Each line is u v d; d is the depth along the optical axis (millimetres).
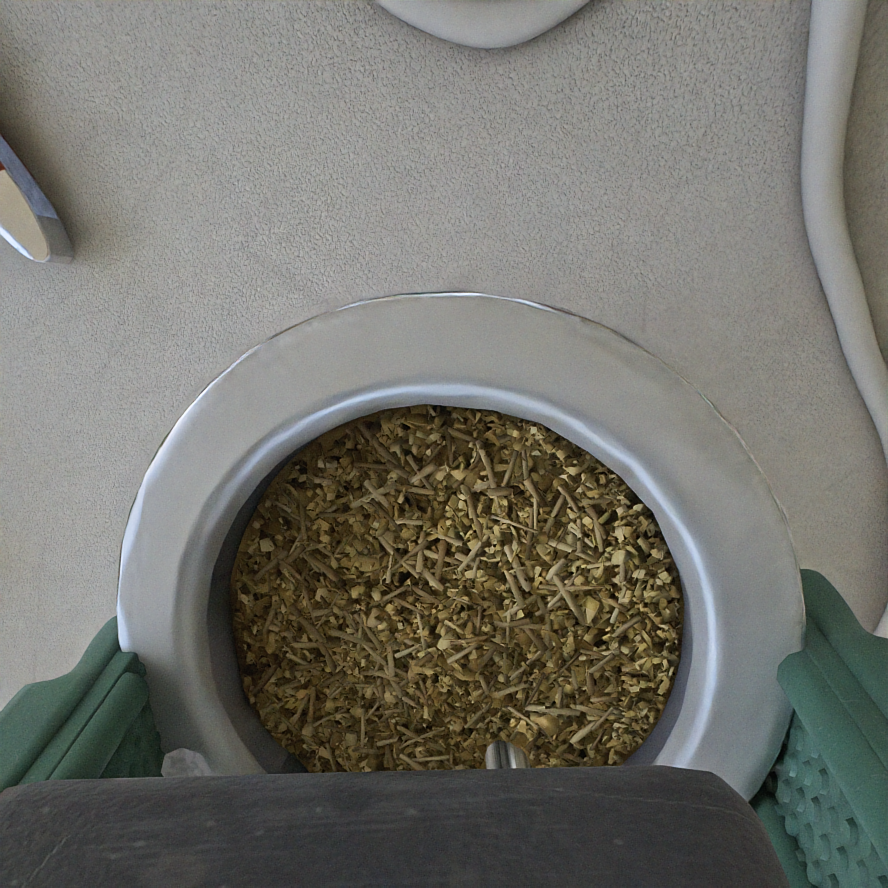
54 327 205
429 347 85
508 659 112
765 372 169
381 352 87
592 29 152
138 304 197
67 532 232
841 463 173
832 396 167
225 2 165
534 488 100
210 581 110
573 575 106
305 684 124
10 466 227
